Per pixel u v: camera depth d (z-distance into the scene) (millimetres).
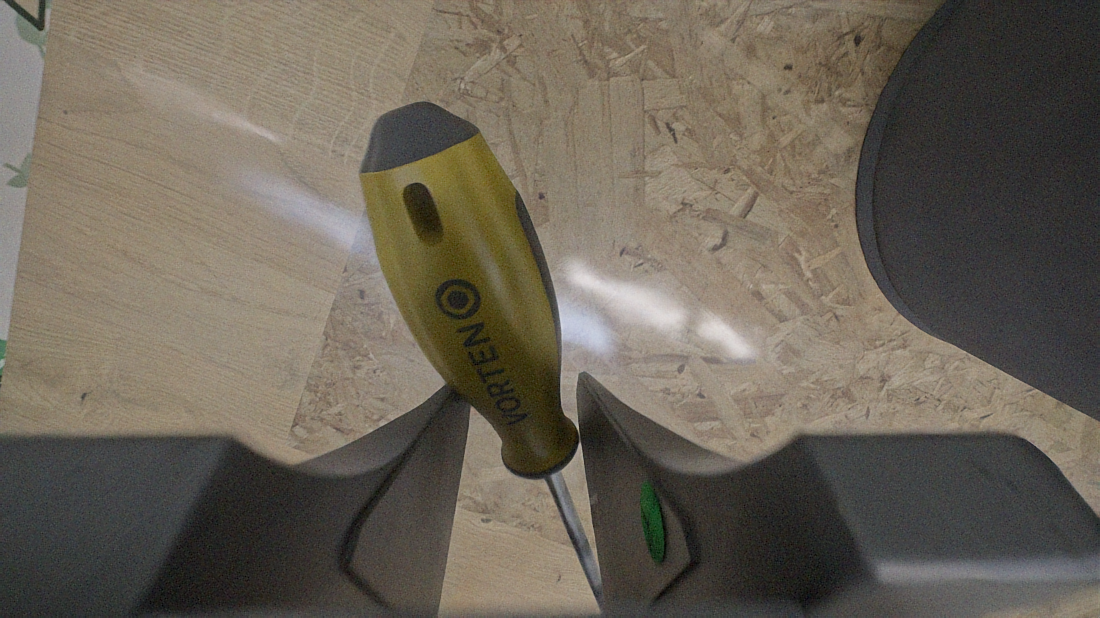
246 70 257
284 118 264
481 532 350
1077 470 342
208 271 289
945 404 324
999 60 191
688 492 59
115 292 292
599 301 298
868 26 255
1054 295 173
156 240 283
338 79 259
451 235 92
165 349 303
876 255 281
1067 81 161
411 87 260
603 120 266
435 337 103
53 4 246
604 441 106
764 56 258
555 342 115
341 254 287
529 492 339
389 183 89
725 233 286
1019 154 176
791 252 291
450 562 358
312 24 251
